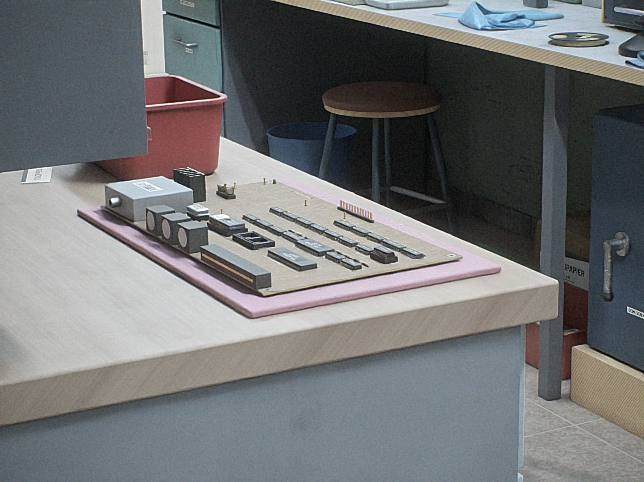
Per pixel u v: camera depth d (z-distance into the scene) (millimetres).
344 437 1109
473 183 4785
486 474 1176
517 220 4581
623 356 3167
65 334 1059
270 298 1109
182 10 4754
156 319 1087
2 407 978
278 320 1080
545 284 1154
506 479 1186
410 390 1126
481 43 3266
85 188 1462
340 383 1096
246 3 4565
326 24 4702
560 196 3200
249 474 1079
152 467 1043
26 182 1484
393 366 1114
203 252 1184
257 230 1271
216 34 4557
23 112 946
